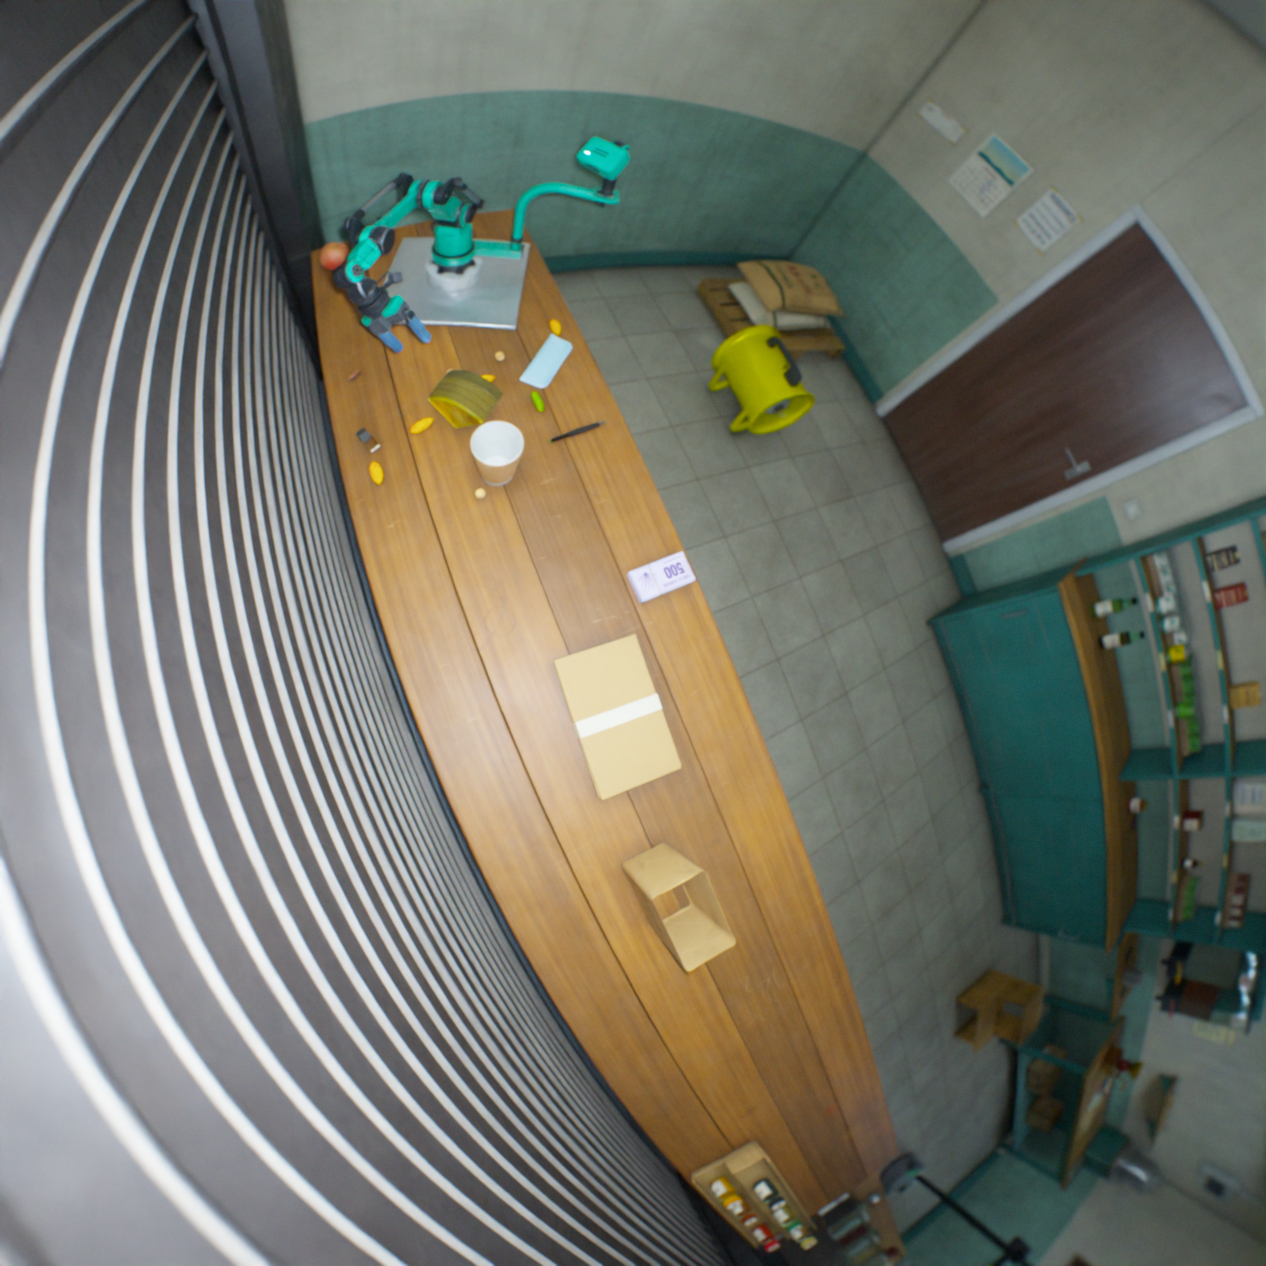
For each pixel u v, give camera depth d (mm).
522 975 1144
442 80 857
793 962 915
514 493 938
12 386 105
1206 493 980
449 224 793
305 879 374
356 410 875
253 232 642
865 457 2483
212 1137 94
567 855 841
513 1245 214
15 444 116
